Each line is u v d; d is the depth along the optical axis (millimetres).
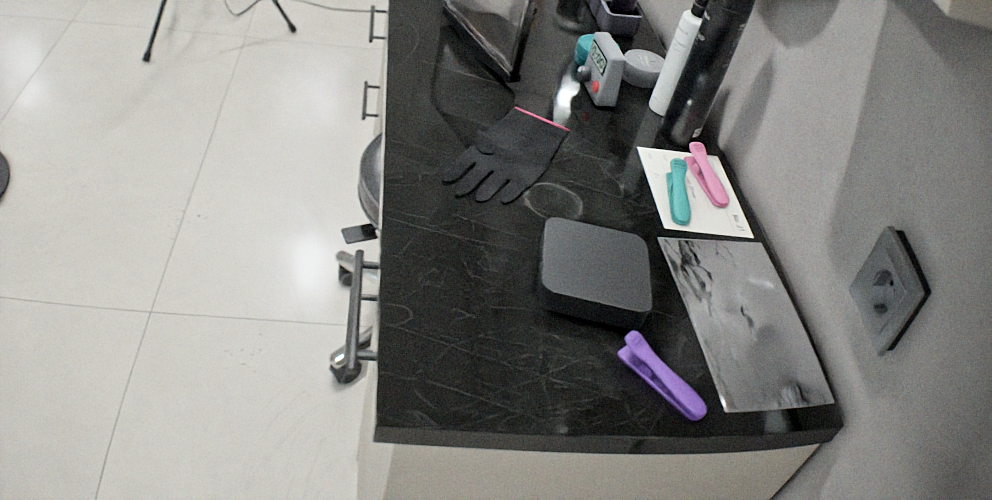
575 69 1103
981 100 512
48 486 1274
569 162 920
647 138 979
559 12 1247
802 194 804
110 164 1998
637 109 1032
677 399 646
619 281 729
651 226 841
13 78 2262
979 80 517
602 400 652
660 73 1016
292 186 2000
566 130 969
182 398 1470
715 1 863
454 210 828
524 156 915
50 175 1939
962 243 522
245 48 2536
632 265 748
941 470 484
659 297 756
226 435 1417
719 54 885
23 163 1964
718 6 860
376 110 2106
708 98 924
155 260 1747
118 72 2344
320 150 2135
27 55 2368
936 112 587
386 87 1013
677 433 630
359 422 1470
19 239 1751
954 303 516
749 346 714
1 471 1273
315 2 2855
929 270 570
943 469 482
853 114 723
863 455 601
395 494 702
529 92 1039
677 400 652
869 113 696
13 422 1369
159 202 1902
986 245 482
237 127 2182
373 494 843
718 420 643
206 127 2167
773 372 690
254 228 1861
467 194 852
